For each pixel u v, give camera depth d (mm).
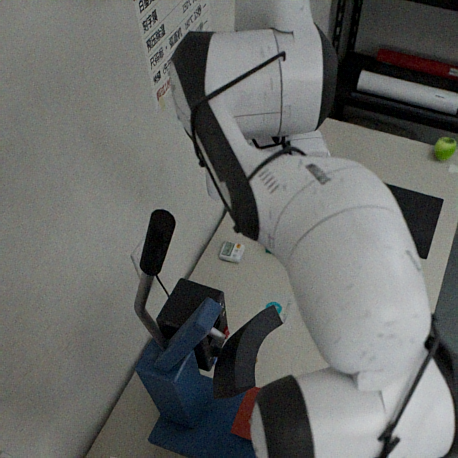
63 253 759
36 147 629
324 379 359
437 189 1456
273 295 1256
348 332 304
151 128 882
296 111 449
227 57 414
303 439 336
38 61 585
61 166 687
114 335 1020
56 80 623
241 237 1346
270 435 343
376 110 2062
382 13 2042
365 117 2485
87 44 654
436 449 363
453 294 2278
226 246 1304
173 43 854
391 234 312
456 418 352
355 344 307
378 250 304
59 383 877
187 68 410
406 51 2139
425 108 2034
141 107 829
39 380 814
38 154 637
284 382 363
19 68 562
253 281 1275
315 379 361
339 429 338
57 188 695
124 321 1043
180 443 1020
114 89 742
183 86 418
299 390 349
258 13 444
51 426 902
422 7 1971
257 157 366
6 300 673
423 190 1453
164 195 1022
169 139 960
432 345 337
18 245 659
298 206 339
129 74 765
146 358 816
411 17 2017
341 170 338
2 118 563
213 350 887
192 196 1163
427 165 1505
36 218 674
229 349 660
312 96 440
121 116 783
